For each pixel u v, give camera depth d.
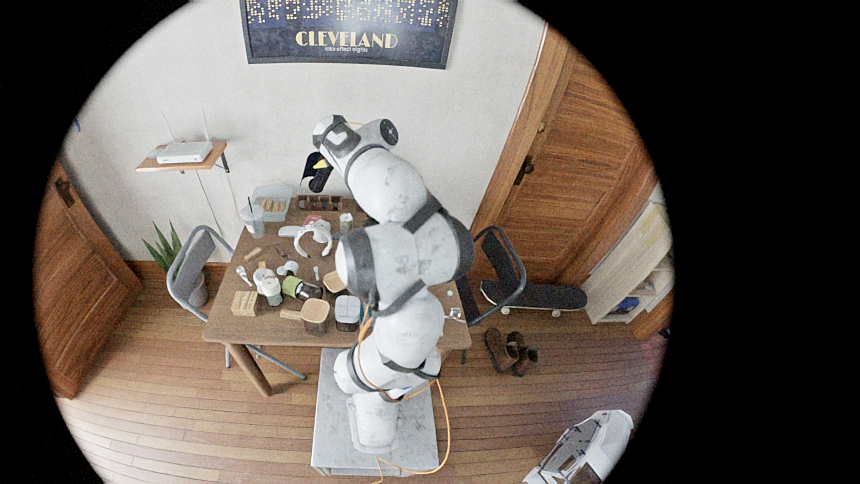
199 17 0.820
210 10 0.806
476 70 0.973
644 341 1.727
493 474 1.257
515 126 1.114
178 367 1.556
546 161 1.341
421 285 0.402
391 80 1.019
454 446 1.345
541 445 1.336
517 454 1.313
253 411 1.428
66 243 1.274
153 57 0.910
